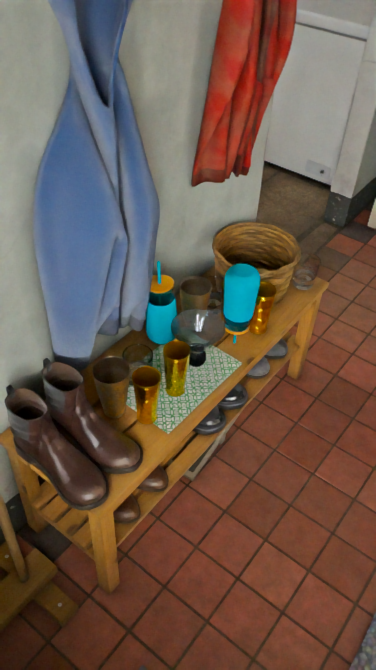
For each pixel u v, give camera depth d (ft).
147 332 5.679
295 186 11.035
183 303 5.637
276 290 5.995
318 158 10.677
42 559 5.492
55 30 3.561
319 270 9.194
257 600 5.514
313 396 7.341
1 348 4.465
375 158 9.745
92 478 4.438
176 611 5.413
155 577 5.631
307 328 6.893
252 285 5.126
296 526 6.064
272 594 5.559
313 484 6.426
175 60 4.566
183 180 5.416
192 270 6.394
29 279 4.362
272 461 6.618
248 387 6.626
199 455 5.960
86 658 5.110
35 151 3.860
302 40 9.704
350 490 6.391
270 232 6.349
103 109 3.625
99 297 4.504
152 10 4.139
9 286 4.216
